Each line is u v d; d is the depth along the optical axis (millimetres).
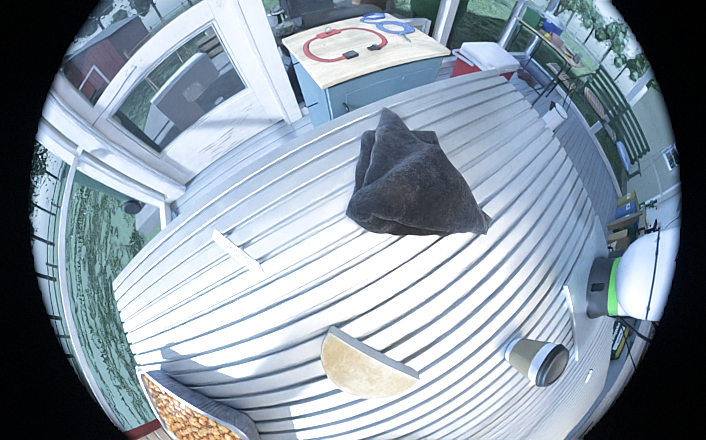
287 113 1090
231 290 237
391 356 208
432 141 293
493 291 227
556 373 87
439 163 241
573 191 265
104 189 618
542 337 188
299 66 635
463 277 236
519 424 114
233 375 193
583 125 1257
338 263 248
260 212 278
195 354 208
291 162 292
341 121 312
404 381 172
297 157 295
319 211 269
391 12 1738
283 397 186
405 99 326
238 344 213
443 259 256
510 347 186
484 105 326
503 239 249
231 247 254
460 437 137
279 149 300
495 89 345
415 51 518
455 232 230
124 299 213
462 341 216
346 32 567
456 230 229
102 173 425
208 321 220
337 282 241
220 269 246
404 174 230
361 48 523
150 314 212
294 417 177
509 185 273
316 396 196
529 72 1430
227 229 264
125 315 199
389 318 225
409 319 223
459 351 203
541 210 257
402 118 317
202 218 270
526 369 126
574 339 162
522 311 211
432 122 313
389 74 557
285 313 229
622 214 742
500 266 238
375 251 263
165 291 231
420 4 984
